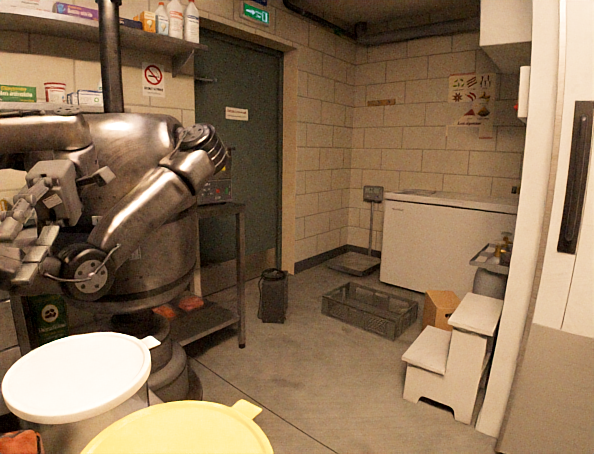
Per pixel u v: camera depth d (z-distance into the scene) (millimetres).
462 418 1520
